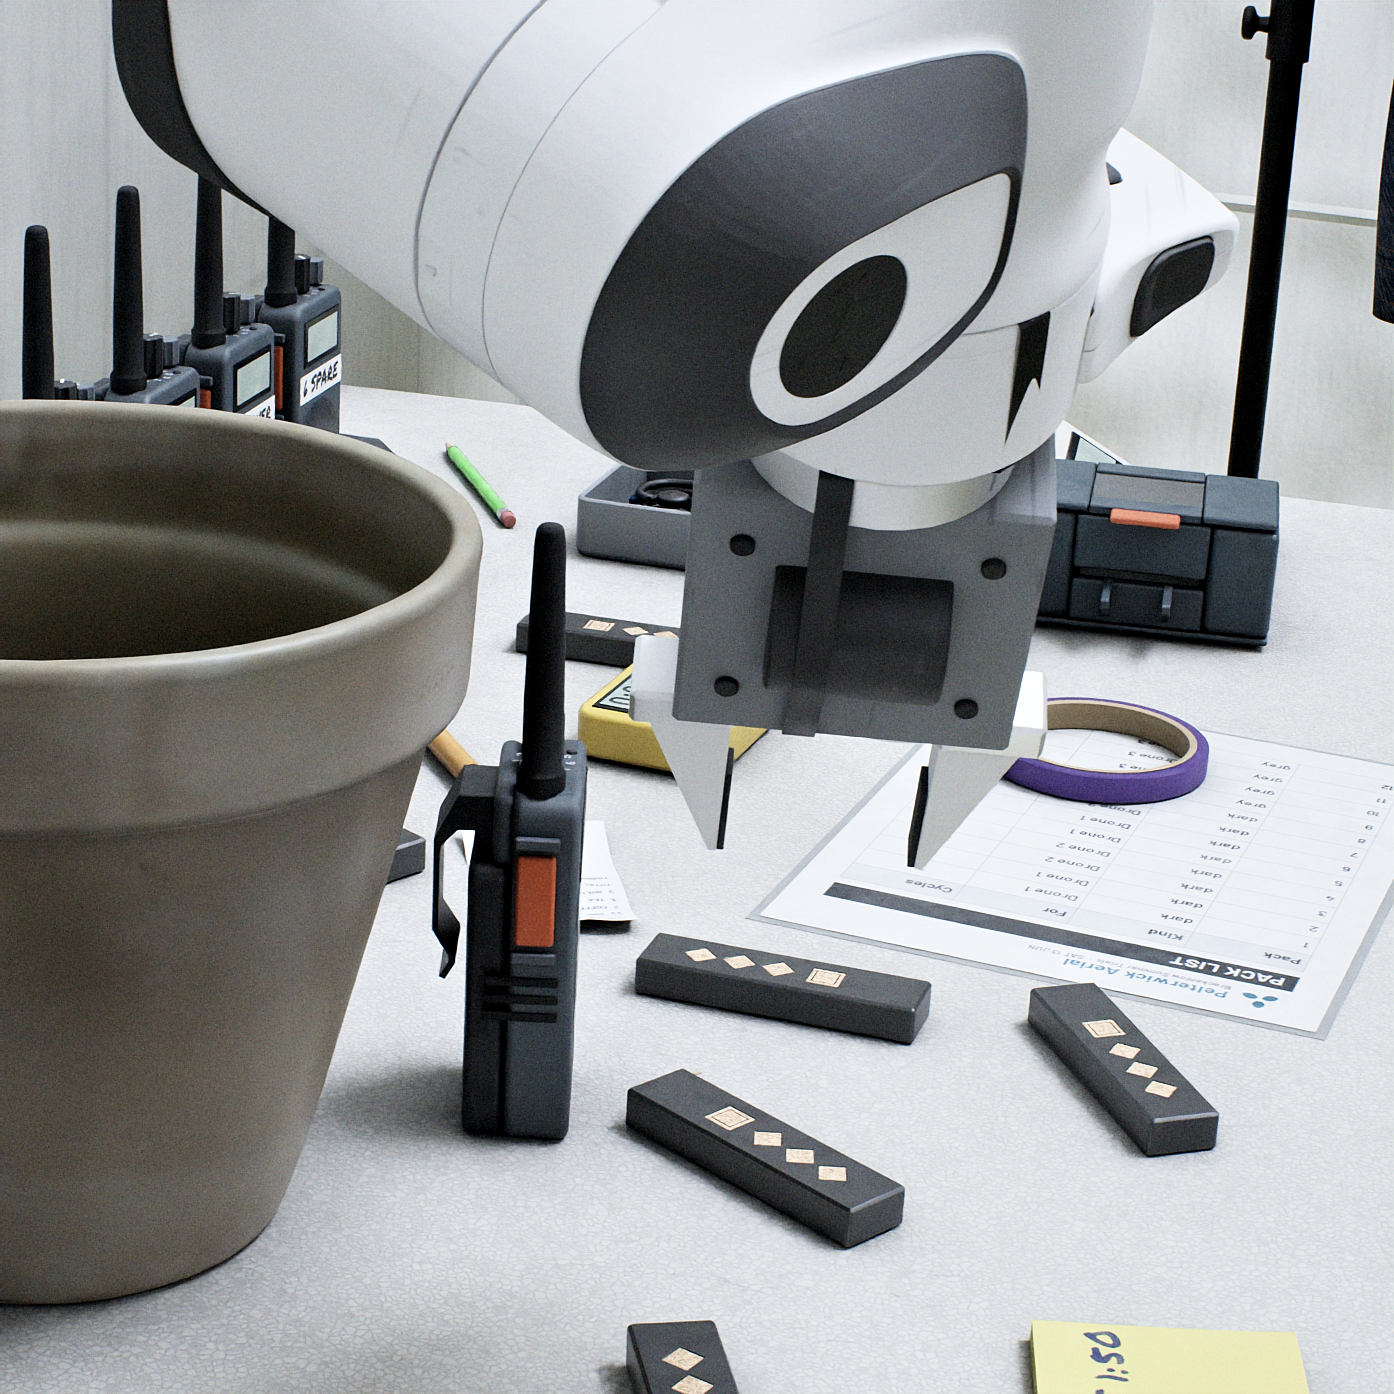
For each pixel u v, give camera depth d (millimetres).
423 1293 927
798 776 1319
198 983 856
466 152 598
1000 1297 941
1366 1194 1009
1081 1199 998
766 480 755
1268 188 2429
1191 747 1335
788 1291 938
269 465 998
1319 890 1233
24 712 789
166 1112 877
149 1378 877
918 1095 1059
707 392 600
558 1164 1003
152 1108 874
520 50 595
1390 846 1277
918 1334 919
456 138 599
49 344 1226
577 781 989
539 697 966
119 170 1982
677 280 583
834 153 588
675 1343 883
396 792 889
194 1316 908
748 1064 1074
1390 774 1351
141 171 2017
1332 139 2702
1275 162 2420
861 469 718
